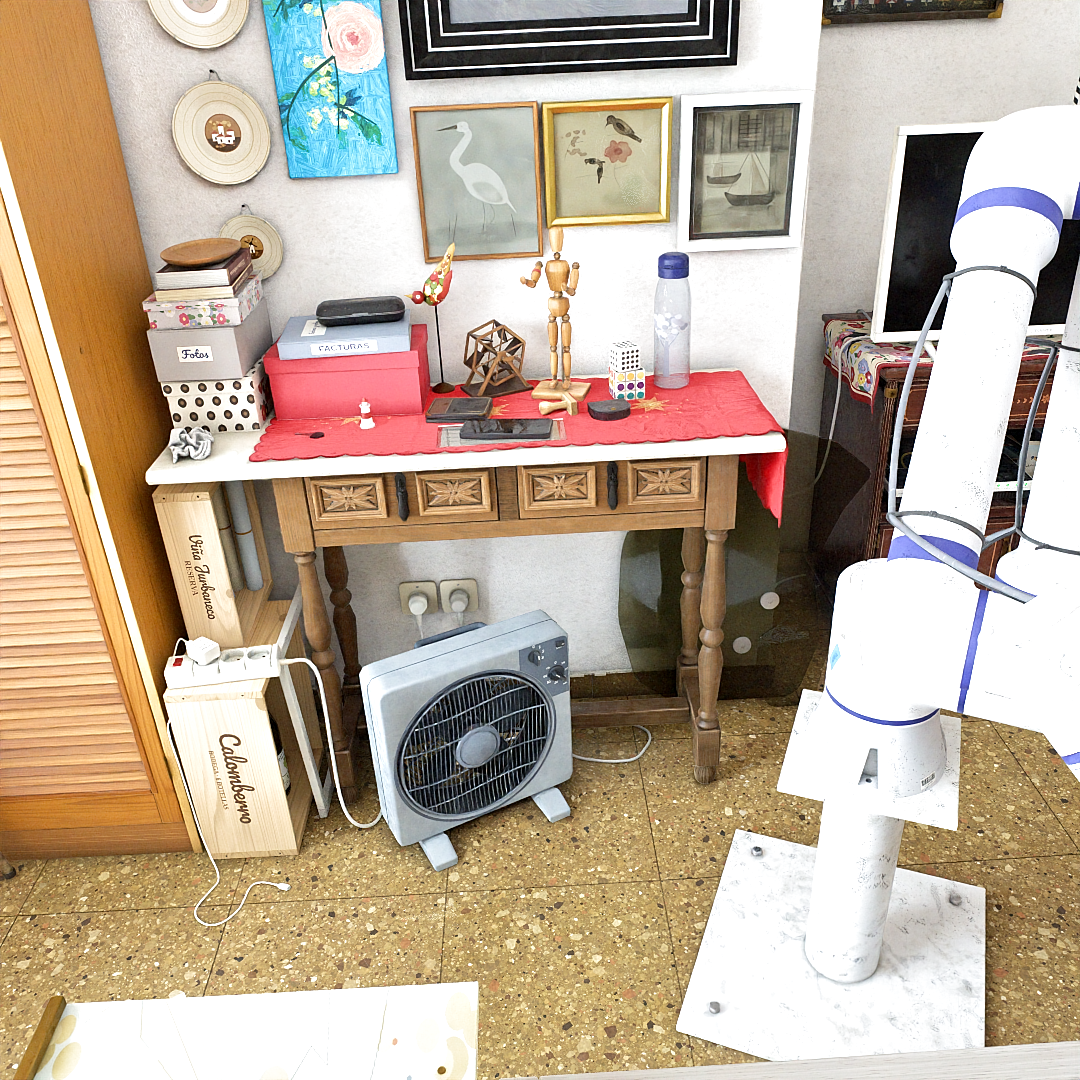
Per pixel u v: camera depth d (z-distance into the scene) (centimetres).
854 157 226.2
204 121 167.5
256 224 175.6
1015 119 107.2
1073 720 76.5
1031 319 203.3
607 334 189.0
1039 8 212.6
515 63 162.8
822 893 152.4
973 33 214.6
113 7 159.5
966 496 96.1
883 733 130.6
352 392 172.3
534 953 166.6
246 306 166.1
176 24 160.0
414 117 167.0
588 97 168.8
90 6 159.3
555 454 157.7
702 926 170.1
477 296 184.6
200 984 163.6
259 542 197.2
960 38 215.0
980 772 201.5
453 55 162.1
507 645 179.5
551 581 215.0
